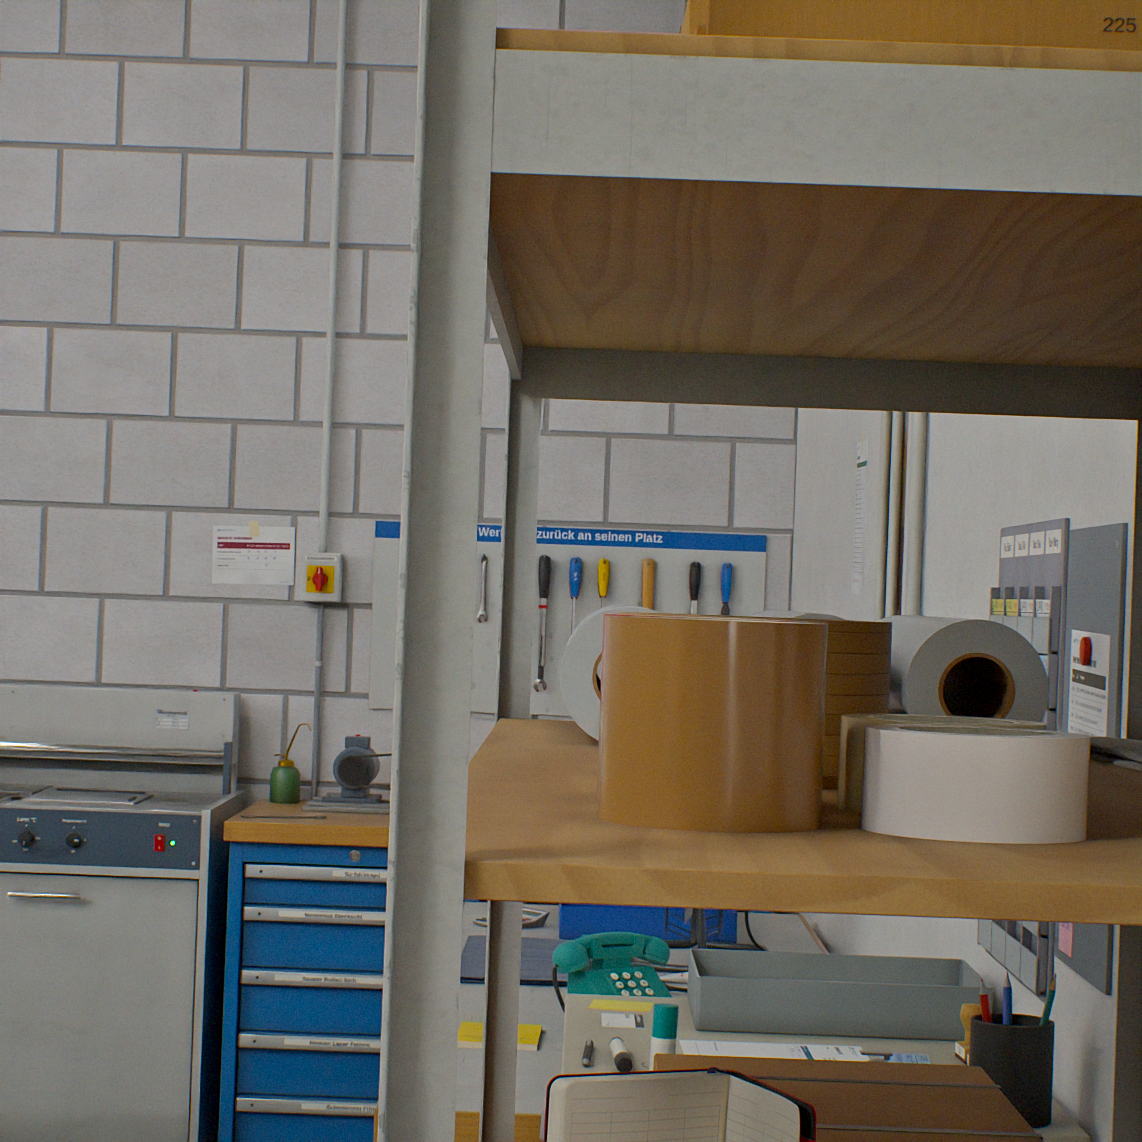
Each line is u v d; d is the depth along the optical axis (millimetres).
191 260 6948
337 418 6941
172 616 6942
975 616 3648
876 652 1635
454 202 1100
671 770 1286
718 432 6932
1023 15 1201
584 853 1152
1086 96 1098
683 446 6933
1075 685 2852
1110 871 1160
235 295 6946
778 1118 1710
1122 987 2357
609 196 1454
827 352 2308
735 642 1282
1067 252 1611
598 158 1100
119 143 6958
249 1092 6274
